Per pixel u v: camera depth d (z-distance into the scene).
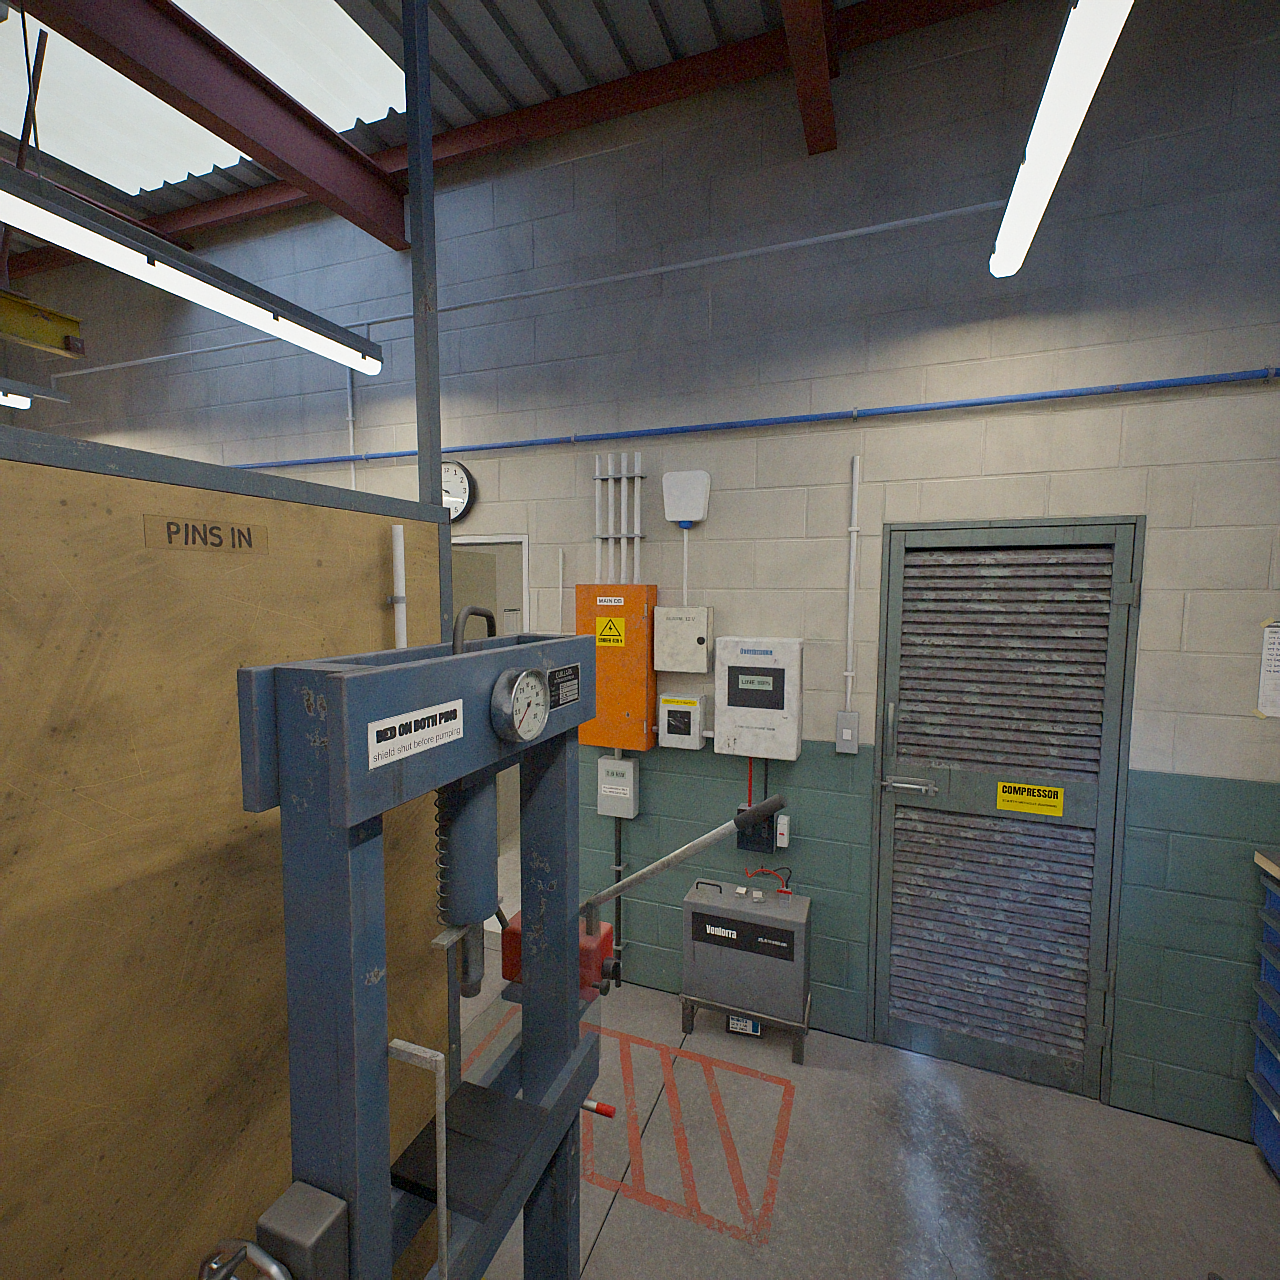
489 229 2.868
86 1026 0.827
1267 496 1.982
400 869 1.345
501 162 2.821
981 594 2.288
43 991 0.784
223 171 3.067
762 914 2.434
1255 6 1.915
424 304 1.378
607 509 2.769
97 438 3.940
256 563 1.016
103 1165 0.854
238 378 3.486
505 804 4.565
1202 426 2.024
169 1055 0.924
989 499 2.245
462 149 2.721
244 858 1.016
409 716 0.732
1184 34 1.974
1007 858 2.328
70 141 2.835
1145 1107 2.227
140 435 3.801
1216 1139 2.141
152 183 3.128
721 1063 2.428
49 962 0.787
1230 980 2.113
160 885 0.901
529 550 2.927
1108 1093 2.263
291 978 0.737
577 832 1.212
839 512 2.426
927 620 2.350
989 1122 2.183
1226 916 2.102
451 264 2.953
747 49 2.282
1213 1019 2.138
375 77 2.452
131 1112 0.881
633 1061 2.436
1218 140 1.963
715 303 2.534
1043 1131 2.152
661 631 2.621
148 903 0.887
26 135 2.317
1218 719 2.067
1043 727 2.249
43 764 0.773
